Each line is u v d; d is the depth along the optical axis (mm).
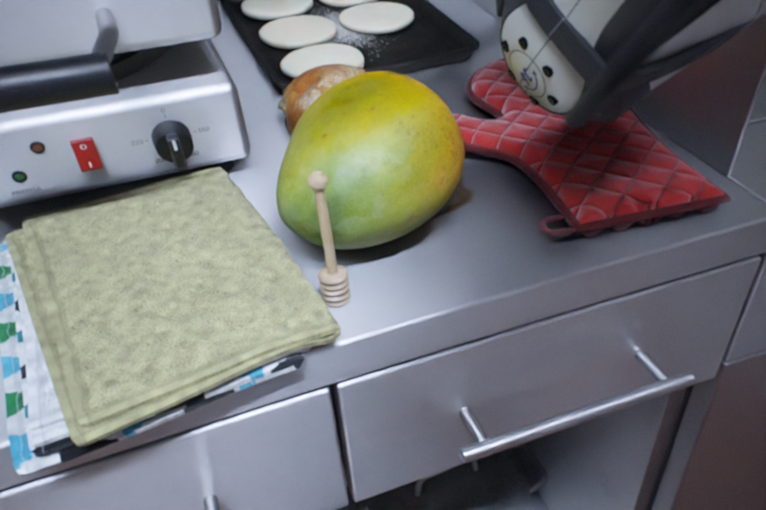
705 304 600
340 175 472
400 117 483
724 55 569
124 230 540
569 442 1008
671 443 812
